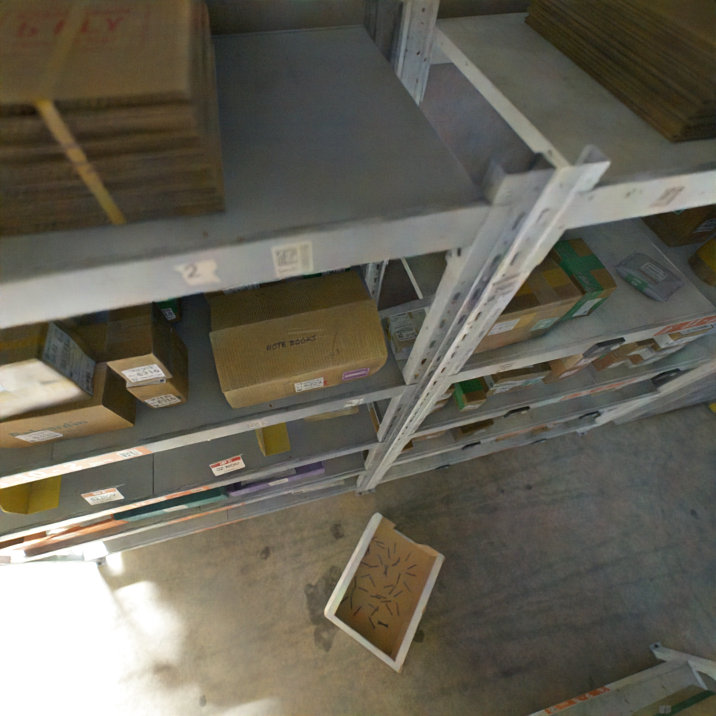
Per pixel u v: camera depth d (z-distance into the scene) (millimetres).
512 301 692
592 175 368
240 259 347
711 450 2319
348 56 537
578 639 1809
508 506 2120
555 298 697
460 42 571
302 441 1153
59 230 335
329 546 1994
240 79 493
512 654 1774
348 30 585
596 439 2339
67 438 683
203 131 306
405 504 2113
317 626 1813
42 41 297
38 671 1703
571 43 536
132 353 567
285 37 566
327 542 2004
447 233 388
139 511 1447
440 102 765
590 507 2127
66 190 306
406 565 1953
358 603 1862
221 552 1968
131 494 1062
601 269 798
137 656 1738
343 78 501
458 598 1885
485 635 1809
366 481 1840
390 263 1178
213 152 327
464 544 2014
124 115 265
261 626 1808
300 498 1929
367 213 358
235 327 659
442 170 398
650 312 877
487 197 376
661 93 437
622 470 2241
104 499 1040
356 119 448
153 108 268
